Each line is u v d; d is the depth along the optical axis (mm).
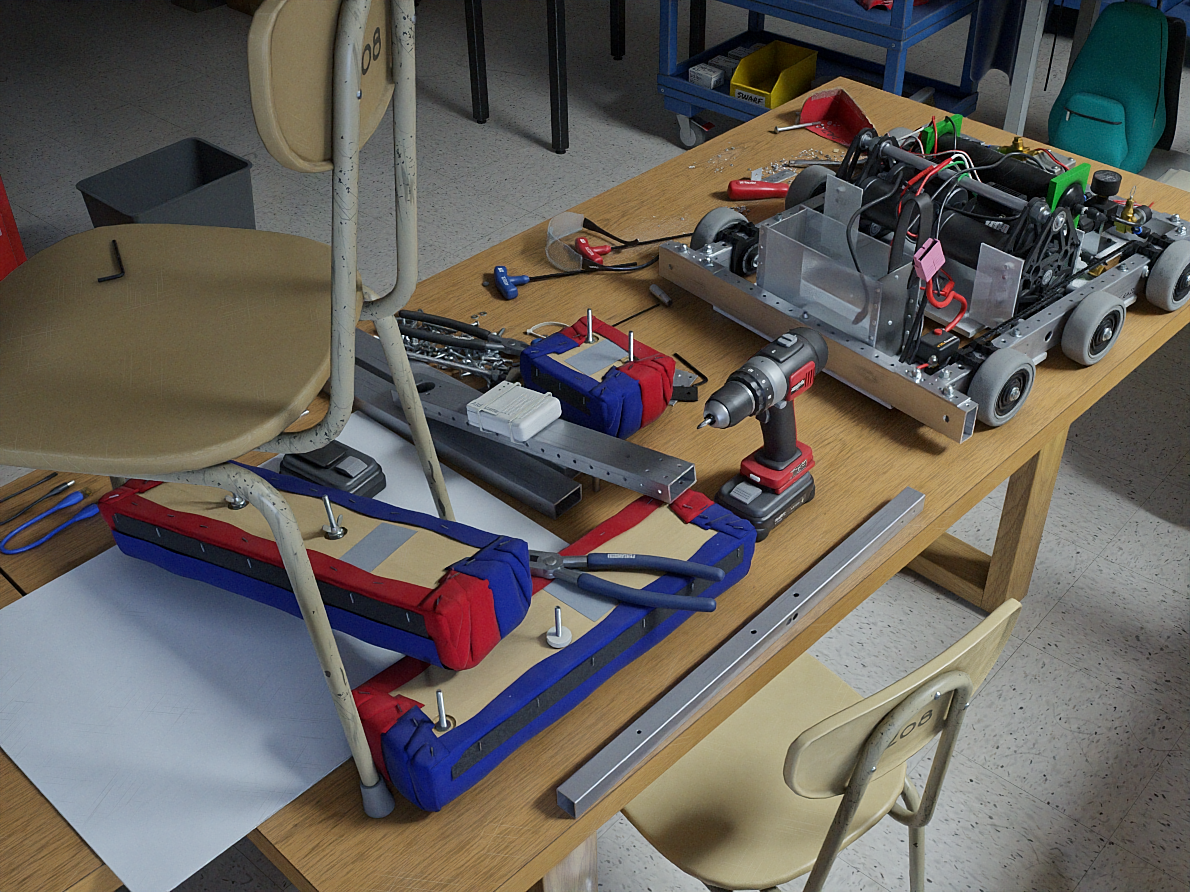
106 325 1217
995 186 1942
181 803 1314
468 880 1244
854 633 2494
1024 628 2497
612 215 2243
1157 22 3290
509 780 1333
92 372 1159
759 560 1577
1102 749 2273
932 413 1717
